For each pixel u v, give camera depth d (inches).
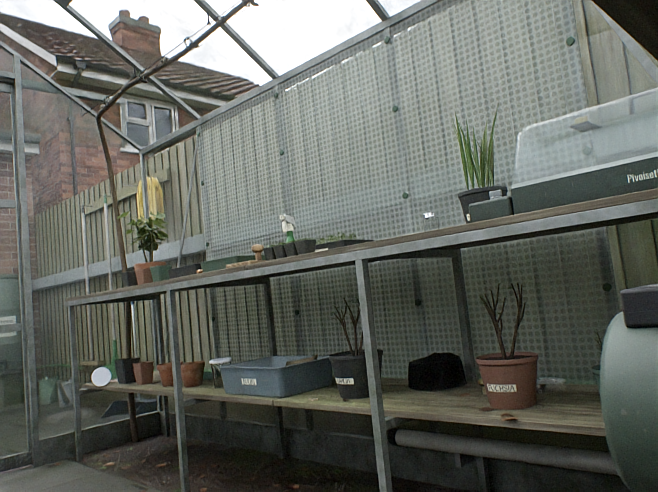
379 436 54.97
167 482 87.00
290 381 71.72
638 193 39.03
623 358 21.68
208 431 111.04
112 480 91.17
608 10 20.77
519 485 66.07
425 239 51.14
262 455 96.95
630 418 20.84
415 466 76.42
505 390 51.81
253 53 93.28
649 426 20.39
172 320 82.19
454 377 65.78
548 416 47.95
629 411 20.89
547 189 45.70
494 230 46.38
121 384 103.54
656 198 38.30
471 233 47.87
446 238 49.59
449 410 54.15
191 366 89.53
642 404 20.61
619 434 21.14
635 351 21.55
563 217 42.44
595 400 52.08
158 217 110.85
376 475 80.13
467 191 61.60
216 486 82.36
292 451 93.80
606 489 59.34
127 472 94.64
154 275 93.96
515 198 47.62
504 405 52.11
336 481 78.19
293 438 93.62
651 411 20.38
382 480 54.72
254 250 75.79
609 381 21.62
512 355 53.82
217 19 89.05
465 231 48.50
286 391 71.13
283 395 70.83
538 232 57.24
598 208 40.90
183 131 117.40
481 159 64.12
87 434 112.59
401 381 74.32
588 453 57.34
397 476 78.55
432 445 69.86
